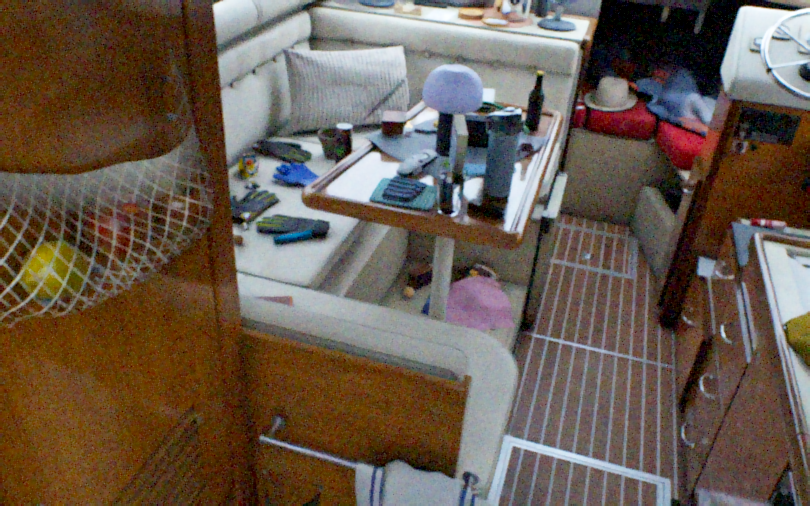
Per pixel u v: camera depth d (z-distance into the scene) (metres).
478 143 2.245
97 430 0.841
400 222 1.845
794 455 1.407
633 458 2.419
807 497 1.300
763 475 1.604
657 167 3.594
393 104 2.939
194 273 0.984
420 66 3.075
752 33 2.543
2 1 0.584
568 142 3.149
